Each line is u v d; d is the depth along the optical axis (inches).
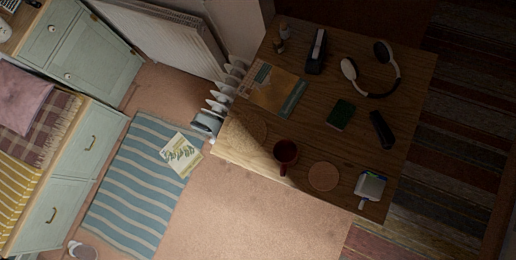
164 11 49.30
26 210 59.15
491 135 59.59
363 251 58.72
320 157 36.28
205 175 70.29
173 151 73.06
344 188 34.69
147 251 67.62
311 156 36.54
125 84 80.67
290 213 63.87
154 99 79.32
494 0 67.34
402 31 70.11
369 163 34.88
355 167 35.09
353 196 34.24
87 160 69.96
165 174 72.23
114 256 69.38
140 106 79.65
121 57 74.80
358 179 33.85
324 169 35.34
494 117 60.41
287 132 38.03
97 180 76.10
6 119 56.65
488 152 58.84
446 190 58.59
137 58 79.90
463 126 61.24
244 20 44.08
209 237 66.02
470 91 62.88
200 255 65.31
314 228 62.01
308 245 61.32
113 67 73.64
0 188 58.76
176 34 52.05
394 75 37.19
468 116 61.56
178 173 71.12
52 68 58.37
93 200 74.13
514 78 61.67
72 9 57.37
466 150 59.85
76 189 70.07
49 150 58.28
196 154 71.48
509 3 66.39
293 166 36.66
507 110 60.23
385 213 33.02
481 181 57.67
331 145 36.40
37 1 52.23
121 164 75.46
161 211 69.63
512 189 56.24
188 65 67.45
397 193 60.38
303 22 42.07
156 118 76.97
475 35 66.00
